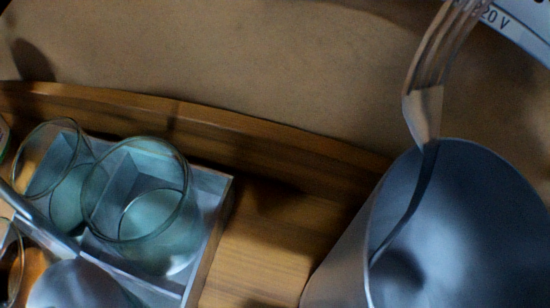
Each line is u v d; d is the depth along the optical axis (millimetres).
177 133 202
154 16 152
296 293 196
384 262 207
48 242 186
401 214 159
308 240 212
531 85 114
